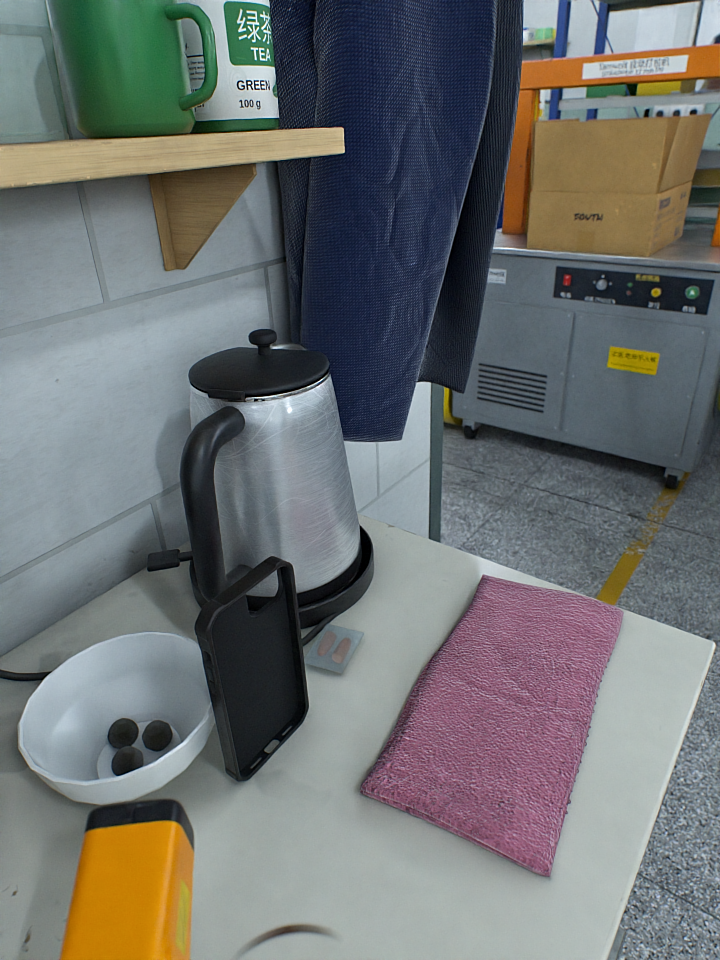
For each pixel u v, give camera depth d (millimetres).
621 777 433
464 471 2340
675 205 1987
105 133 437
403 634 561
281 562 409
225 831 411
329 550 566
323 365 531
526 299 2146
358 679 518
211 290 655
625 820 407
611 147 1812
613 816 409
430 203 652
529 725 461
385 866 387
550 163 1928
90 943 217
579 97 3976
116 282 568
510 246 2122
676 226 2067
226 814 421
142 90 425
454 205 666
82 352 559
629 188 1837
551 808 407
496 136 660
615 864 383
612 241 1923
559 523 2021
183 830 254
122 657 488
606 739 459
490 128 661
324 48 561
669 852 1116
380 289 654
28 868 395
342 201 607
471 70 621
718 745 1299
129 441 623
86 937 218
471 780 423
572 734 455
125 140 386
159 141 404
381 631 565
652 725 468
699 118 1864
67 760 438
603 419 2156
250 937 356
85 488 597
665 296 1890
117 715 480
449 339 865
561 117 4081
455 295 822
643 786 427
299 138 498
